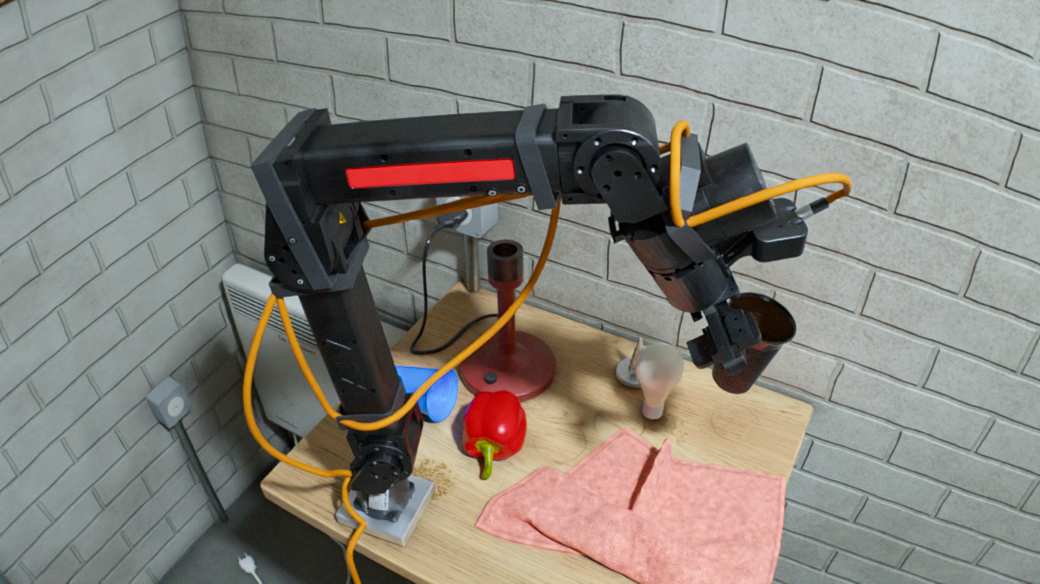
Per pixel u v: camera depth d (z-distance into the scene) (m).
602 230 0.992
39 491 1.169
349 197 0.554
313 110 0.578
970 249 0.736
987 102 0.635
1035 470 0.836
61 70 0.976
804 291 0.887
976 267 0.743
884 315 0.845
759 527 0.824
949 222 0.733
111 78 1.071
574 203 0.539
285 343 1.412
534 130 0.510
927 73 0.655
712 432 0.942
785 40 0.718
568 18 0.829
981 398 0.829
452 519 0.847
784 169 0.808
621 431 0.942
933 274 0.779
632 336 1.076
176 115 1.229
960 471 0.907
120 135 1.132
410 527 0.819
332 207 0.593
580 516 0.823
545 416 0.967
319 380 1.427
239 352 1.598
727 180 0.522
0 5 0.829
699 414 0.966
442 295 1.230
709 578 0.751
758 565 0.776
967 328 0.790
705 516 0.838
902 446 0.938
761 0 0.705
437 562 0.803
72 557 1.276
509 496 0.854
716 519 0.834
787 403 0.977
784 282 0.895
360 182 0.546
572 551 0.809
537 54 0.879
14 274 1.018
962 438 0.877
